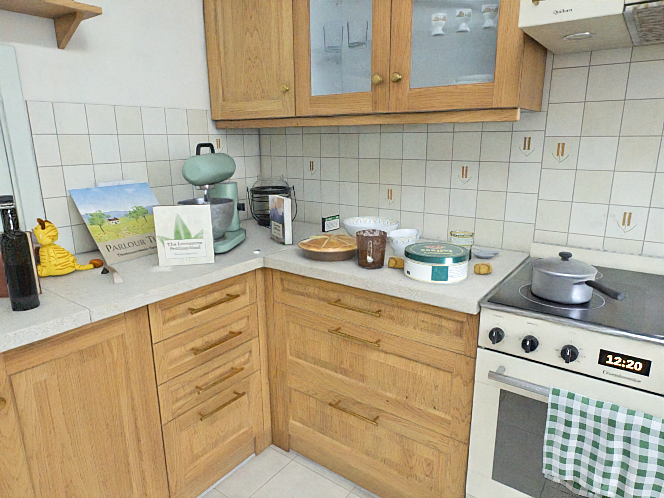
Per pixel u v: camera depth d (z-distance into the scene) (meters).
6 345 0.997
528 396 1.151
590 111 1.449
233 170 1.826
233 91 1.963
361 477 1.703
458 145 1.729
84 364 1.186
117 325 1.246
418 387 1.384
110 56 1.686
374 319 1.431
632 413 0.962
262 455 1.904
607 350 1.021
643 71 1.347
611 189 1.459
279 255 1.641
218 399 1.601
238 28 1.870
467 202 1.754
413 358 1.372
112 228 1.610
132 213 1.701
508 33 1.264
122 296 1.226
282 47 1.751
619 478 0.997
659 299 1.172
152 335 1.342
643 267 1.407
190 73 1.975
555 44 1.302
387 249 1.718
